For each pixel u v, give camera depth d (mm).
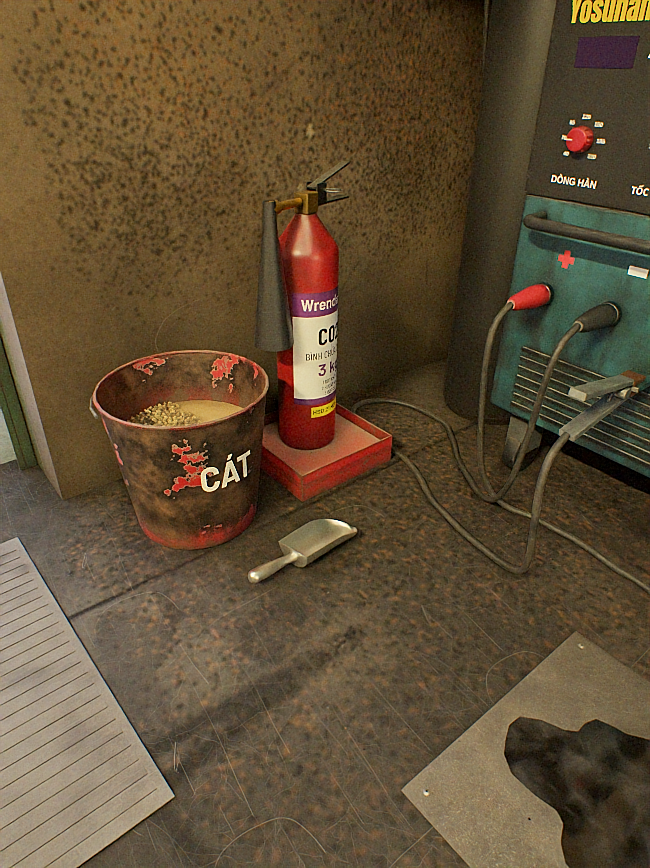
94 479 1128
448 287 1561
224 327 1171
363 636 846
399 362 1562
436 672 796
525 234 957
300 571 955
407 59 1179
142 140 928
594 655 818
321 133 1126
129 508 1086
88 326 998
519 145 1060
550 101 853
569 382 982
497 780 670
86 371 1028
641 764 686
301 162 1125
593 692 769
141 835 618
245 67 981
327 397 1147
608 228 851
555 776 674
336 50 1073
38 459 1180
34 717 726
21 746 695
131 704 749
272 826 628
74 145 870
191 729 721
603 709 748
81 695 754
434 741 712
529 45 984
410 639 842
